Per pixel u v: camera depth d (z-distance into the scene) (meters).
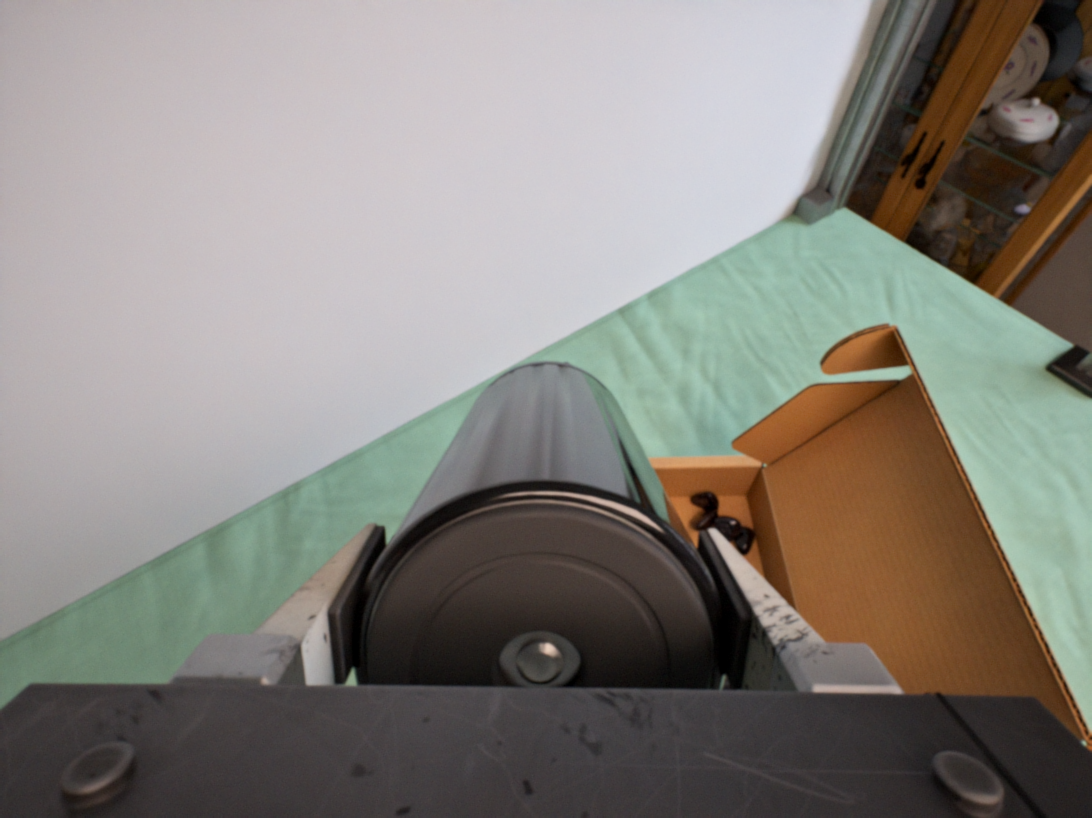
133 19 0.346
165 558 0.653
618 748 0.065
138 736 0.065
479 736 0.066
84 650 0.600
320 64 0.417
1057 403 0.735
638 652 0.109
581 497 0.104
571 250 0.706
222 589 0.631
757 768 0.063
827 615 0.503
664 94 0.624
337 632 0.106
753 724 0.069
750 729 0.068
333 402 0.648
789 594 0.550
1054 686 0.352
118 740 0.065
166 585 0.636
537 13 0.484
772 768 0.063
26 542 0.544
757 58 0.669
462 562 0.104
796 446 0.578
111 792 0.059
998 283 1.284
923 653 0.424
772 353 0.795
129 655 0.595
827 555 0.517
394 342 0.640
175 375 0.516
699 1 0.569
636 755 0.064
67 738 0.065
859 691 0.083
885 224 1.436
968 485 0.367
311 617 0.100
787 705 0.072
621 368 0.789
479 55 0.479
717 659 0.112
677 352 0.802
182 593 0.630
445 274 0.616
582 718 0.069
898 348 0.470
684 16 0.571
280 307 0.530
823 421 0.542
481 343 0.727
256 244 0.478
